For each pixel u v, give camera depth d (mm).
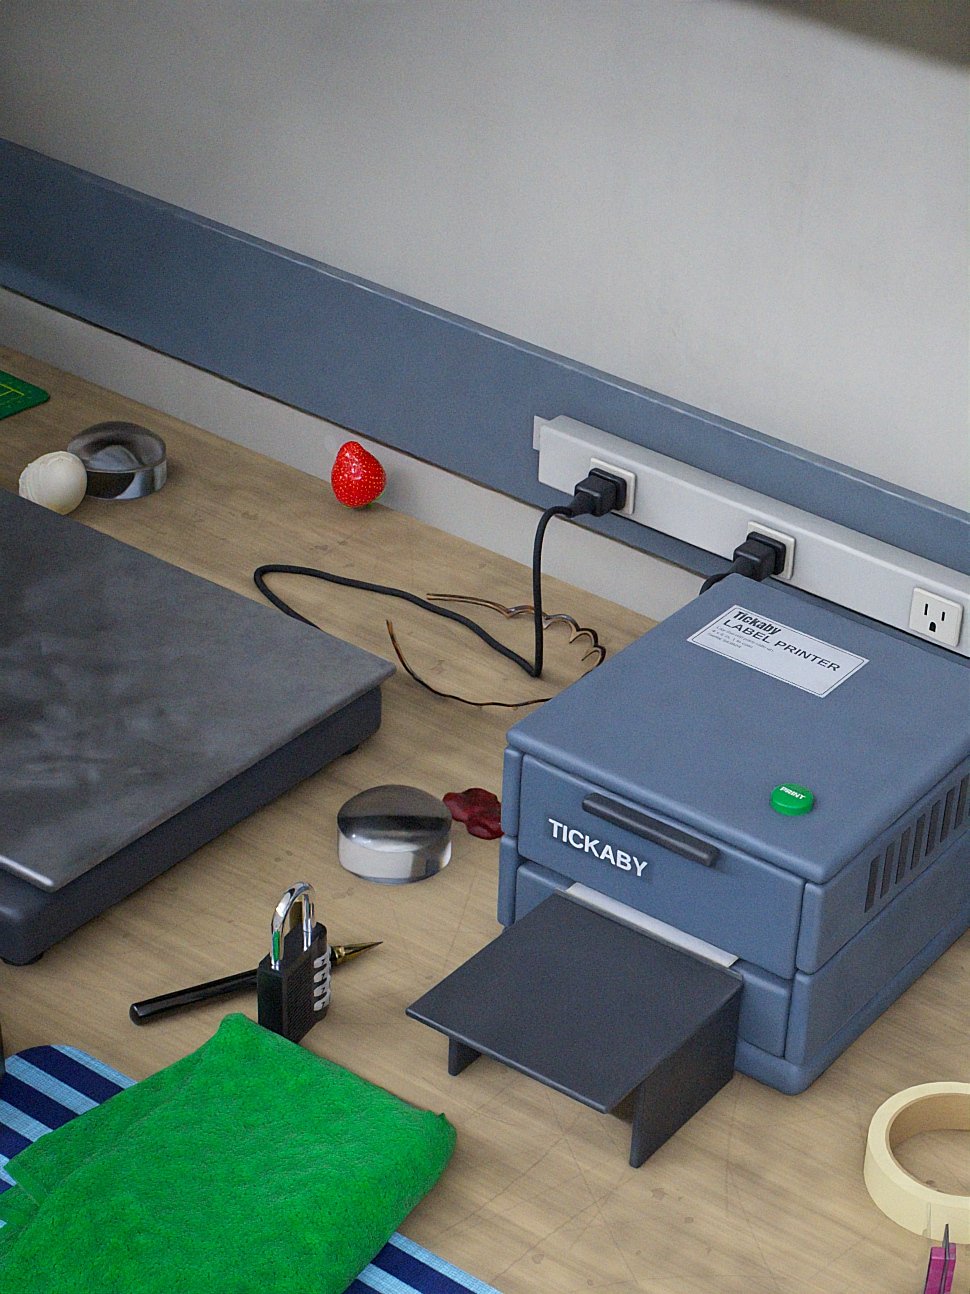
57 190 1916
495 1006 1387
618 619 1835
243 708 1591
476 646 1785
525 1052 1361
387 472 1936
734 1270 1349
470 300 1826
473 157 1771
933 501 1671
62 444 1931
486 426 1814
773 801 1405
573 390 1763
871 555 1675
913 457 1704
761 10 1615
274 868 1565
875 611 1690
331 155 1830
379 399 1852
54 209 1926
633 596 1872
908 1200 1379
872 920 1456
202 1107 1349
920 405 1684
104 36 1884
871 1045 1504
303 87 1816
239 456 1950
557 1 1684
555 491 1810
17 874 1447
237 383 1970
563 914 1456
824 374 1709
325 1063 1382
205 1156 1322
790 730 1468
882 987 1511
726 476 1732
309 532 1876
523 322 1812
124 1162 1312
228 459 1944
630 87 1686
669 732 1452
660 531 1780
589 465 1752
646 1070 1362
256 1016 1459
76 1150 1334
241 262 1859
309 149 1838
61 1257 1268
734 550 1686
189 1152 1322
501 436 1812
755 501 1712
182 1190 1301
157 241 1890
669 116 1681
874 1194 1401
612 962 1428
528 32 1706
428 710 1717
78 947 1486
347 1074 1379
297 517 1890
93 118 1924
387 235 1837
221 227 1861
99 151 1936
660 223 1720
